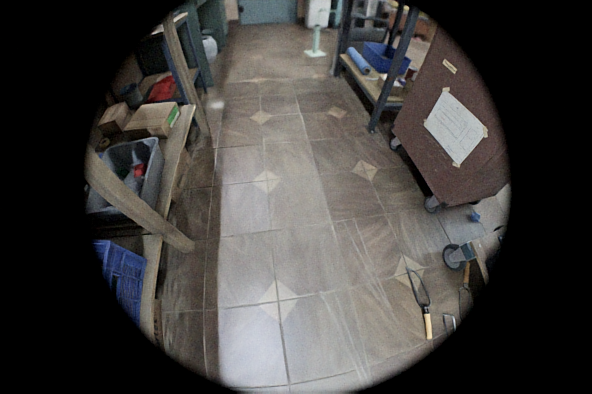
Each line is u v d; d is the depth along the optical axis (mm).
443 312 667
